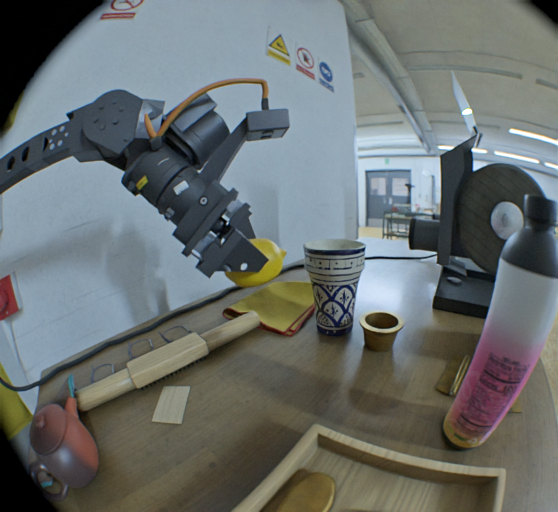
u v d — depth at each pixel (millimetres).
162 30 196
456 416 136
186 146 168
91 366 206
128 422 145
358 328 353
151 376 204
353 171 1217
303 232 931
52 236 205
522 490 57
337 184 1092
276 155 717
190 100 132
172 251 487
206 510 86
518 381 94
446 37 1000
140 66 227
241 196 638
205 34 308
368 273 614
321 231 1042
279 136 209
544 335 81
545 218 75
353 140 1163
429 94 2525
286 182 790
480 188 353
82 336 287
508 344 97
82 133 85
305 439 142
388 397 212
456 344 285
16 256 117
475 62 1238
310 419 192
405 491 102
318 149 908
